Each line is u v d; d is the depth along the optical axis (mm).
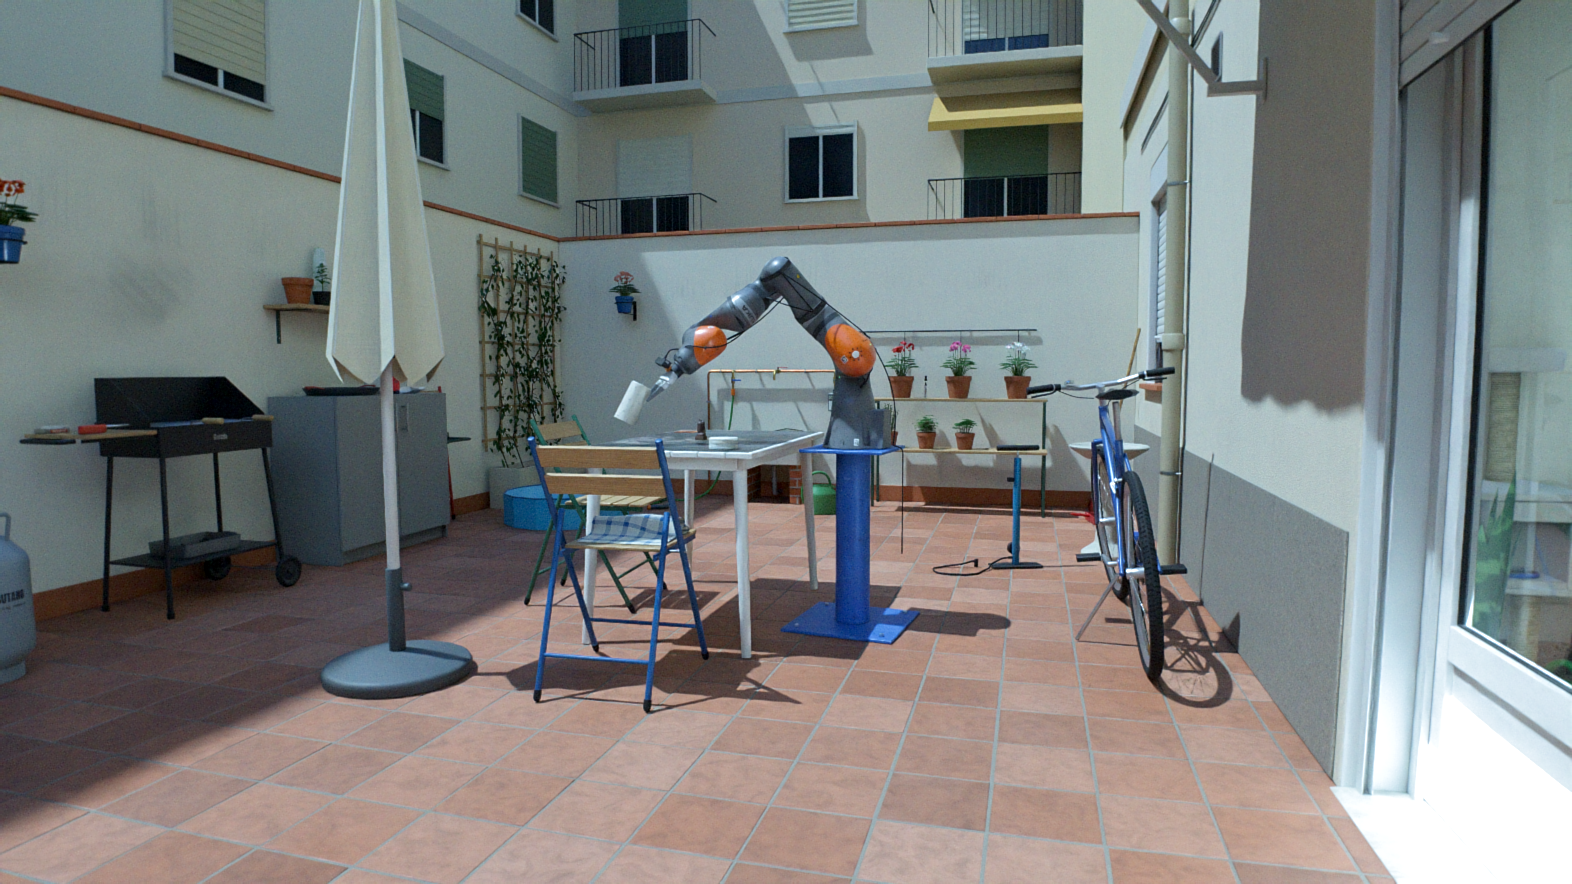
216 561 4224
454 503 6169
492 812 2002
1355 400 2049
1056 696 2724
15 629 2774
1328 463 2231
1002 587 4113
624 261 7329
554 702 2689
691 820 1973
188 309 4140
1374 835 1850
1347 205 2112
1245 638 3009
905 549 5007
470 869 1766
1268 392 2817
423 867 1770
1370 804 1987
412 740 2396
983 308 6594
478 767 2235
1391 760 2045
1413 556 2002
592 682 2862
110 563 3649
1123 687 2792
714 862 1801
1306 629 2351
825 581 4248
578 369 7518
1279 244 2707
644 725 2514
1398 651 2025
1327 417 2245
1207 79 2906
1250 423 3042
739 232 7049
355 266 2703
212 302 4268
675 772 2213
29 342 3438
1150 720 2522
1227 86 2884
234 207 4373
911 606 3788
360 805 2025
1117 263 6319
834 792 2107
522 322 6976
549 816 1988
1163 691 2752
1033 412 6557
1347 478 2093
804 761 2281
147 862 1759
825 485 6217
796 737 2432
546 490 2782
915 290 6717
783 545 5130
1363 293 2006
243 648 3183
